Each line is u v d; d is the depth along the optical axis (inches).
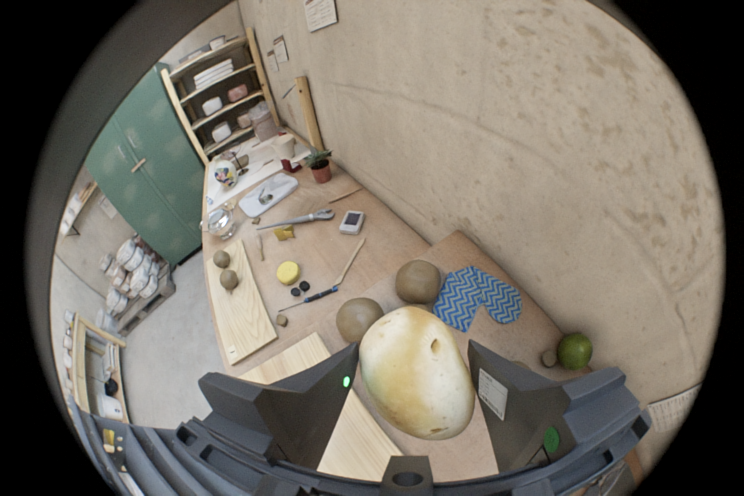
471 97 10.03
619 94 2.60
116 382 29.04
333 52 16.93
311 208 29.79
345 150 30.32
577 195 7.72
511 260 14.85
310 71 23.49
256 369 12.35
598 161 5.67
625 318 6.51
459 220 18.23
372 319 12.15
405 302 15.29
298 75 27.46
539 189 9.84
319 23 14.02
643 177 3.56
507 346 12.53
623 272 6.32
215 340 48.67
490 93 8.78
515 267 14.77
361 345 4.42
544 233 10.99
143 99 21.51
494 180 12.58
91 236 34.37
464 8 5.35
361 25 11.41
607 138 4.57
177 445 19.59
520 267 14.27
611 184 5.53
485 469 7.80
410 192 22.57
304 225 28.17
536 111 7.21
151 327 50.43
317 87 24.99
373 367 3.88
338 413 3.37
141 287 46.93
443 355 3.72
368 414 10.59
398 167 21.71
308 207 30.18
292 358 12.81
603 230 6.99
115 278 40.86
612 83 2.57
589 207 7.33
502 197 12.76
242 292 22.22
